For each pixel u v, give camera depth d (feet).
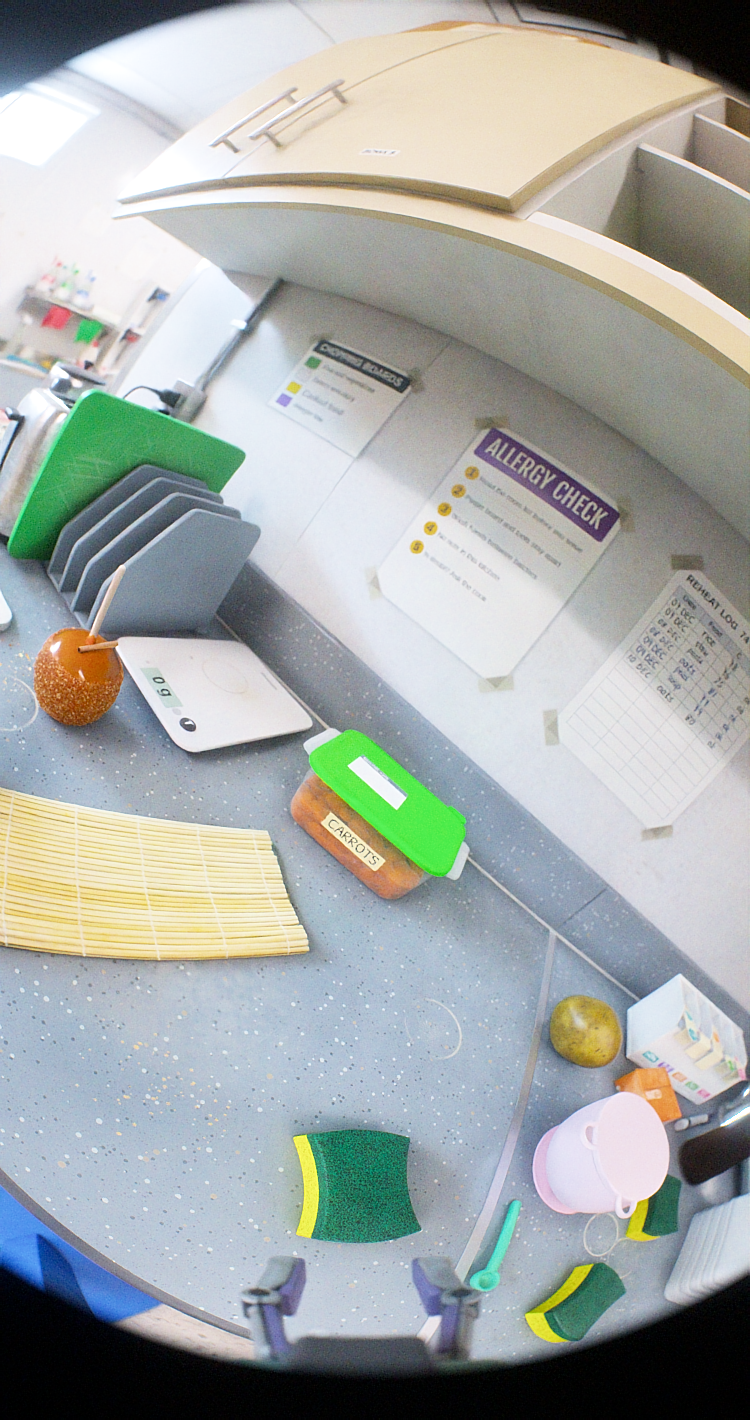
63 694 1.002
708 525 1.471
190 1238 0.251
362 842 1.351
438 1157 0.645
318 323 1.987
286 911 1.098
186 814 1.185
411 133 0.626
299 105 0.596
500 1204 0.532
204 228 1.477
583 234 0.619
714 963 1.561
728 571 1.461
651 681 1.636
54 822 0.834
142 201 1.150
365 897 1.360
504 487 1.771
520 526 1.768
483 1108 0.834
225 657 1.894
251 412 2.188
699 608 1.527
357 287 1.679
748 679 1.466
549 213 0.670
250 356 2.161
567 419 1.633
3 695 0.995
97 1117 0.397
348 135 0.693
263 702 1.810
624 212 0.782
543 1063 1.072
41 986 0.546
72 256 4.227
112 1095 0.457
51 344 5.561
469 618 1.890
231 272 2.166
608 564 1.660
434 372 1.812
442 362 1.791
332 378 1.987
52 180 2.275
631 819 1.715
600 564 1.673
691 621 1.546
